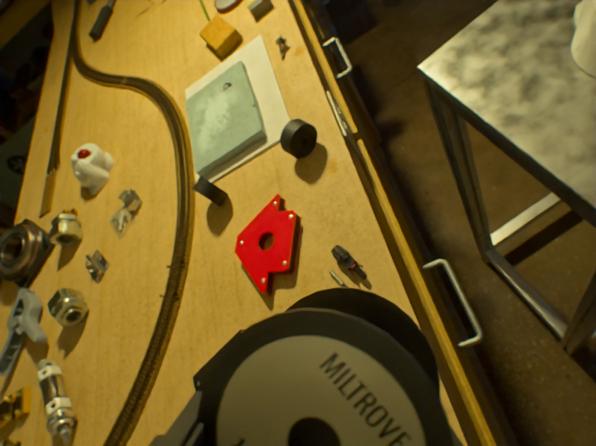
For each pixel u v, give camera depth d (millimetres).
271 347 92
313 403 89
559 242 1321
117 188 854
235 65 773
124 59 1106
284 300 531
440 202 1585
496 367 1270
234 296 576
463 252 1463
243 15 878
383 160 1656
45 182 1035
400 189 1698
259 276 545
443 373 433
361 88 2044
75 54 1303
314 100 656
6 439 699
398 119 1849
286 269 527
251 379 93
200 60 894
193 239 669
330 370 88
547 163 471
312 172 596
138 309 668
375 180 643
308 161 609
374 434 85
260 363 93
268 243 584
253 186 647
